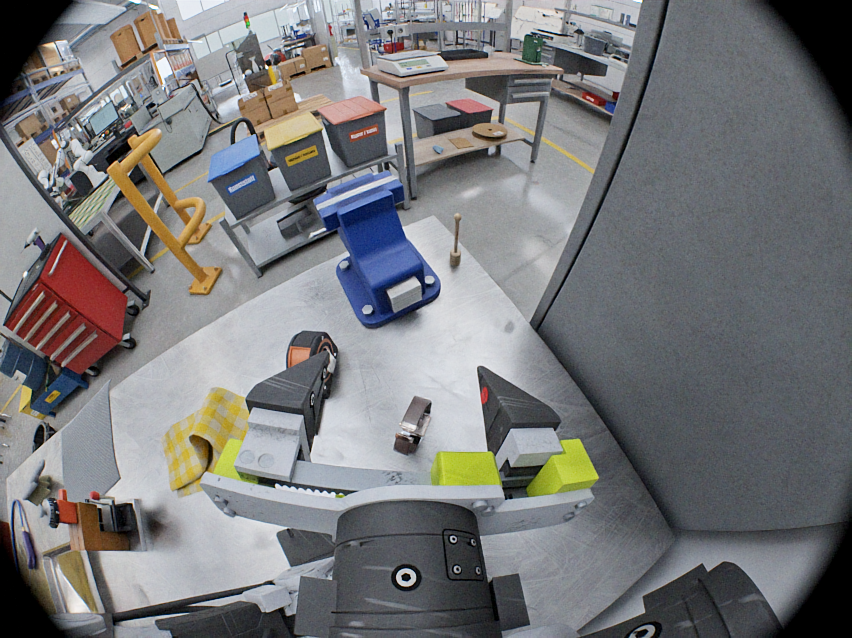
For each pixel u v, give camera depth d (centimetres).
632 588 25.0
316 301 49.7
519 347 43.2
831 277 6.1
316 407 13.7
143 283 184.7
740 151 9.8
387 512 8.0
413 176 181.2
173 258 194.8
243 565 28.0
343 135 132.1
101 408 39.7
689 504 24.4
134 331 159.1
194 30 556.0
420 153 197.8
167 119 244.5
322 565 20.5
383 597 5.6
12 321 61.8
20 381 84.7
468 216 186.6
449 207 192.2
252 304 50.5
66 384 116.5
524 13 388.7
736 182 11.2
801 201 6.9
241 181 121.8
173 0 389.0
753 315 13.5
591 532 28.8
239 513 9.2
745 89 6.8
